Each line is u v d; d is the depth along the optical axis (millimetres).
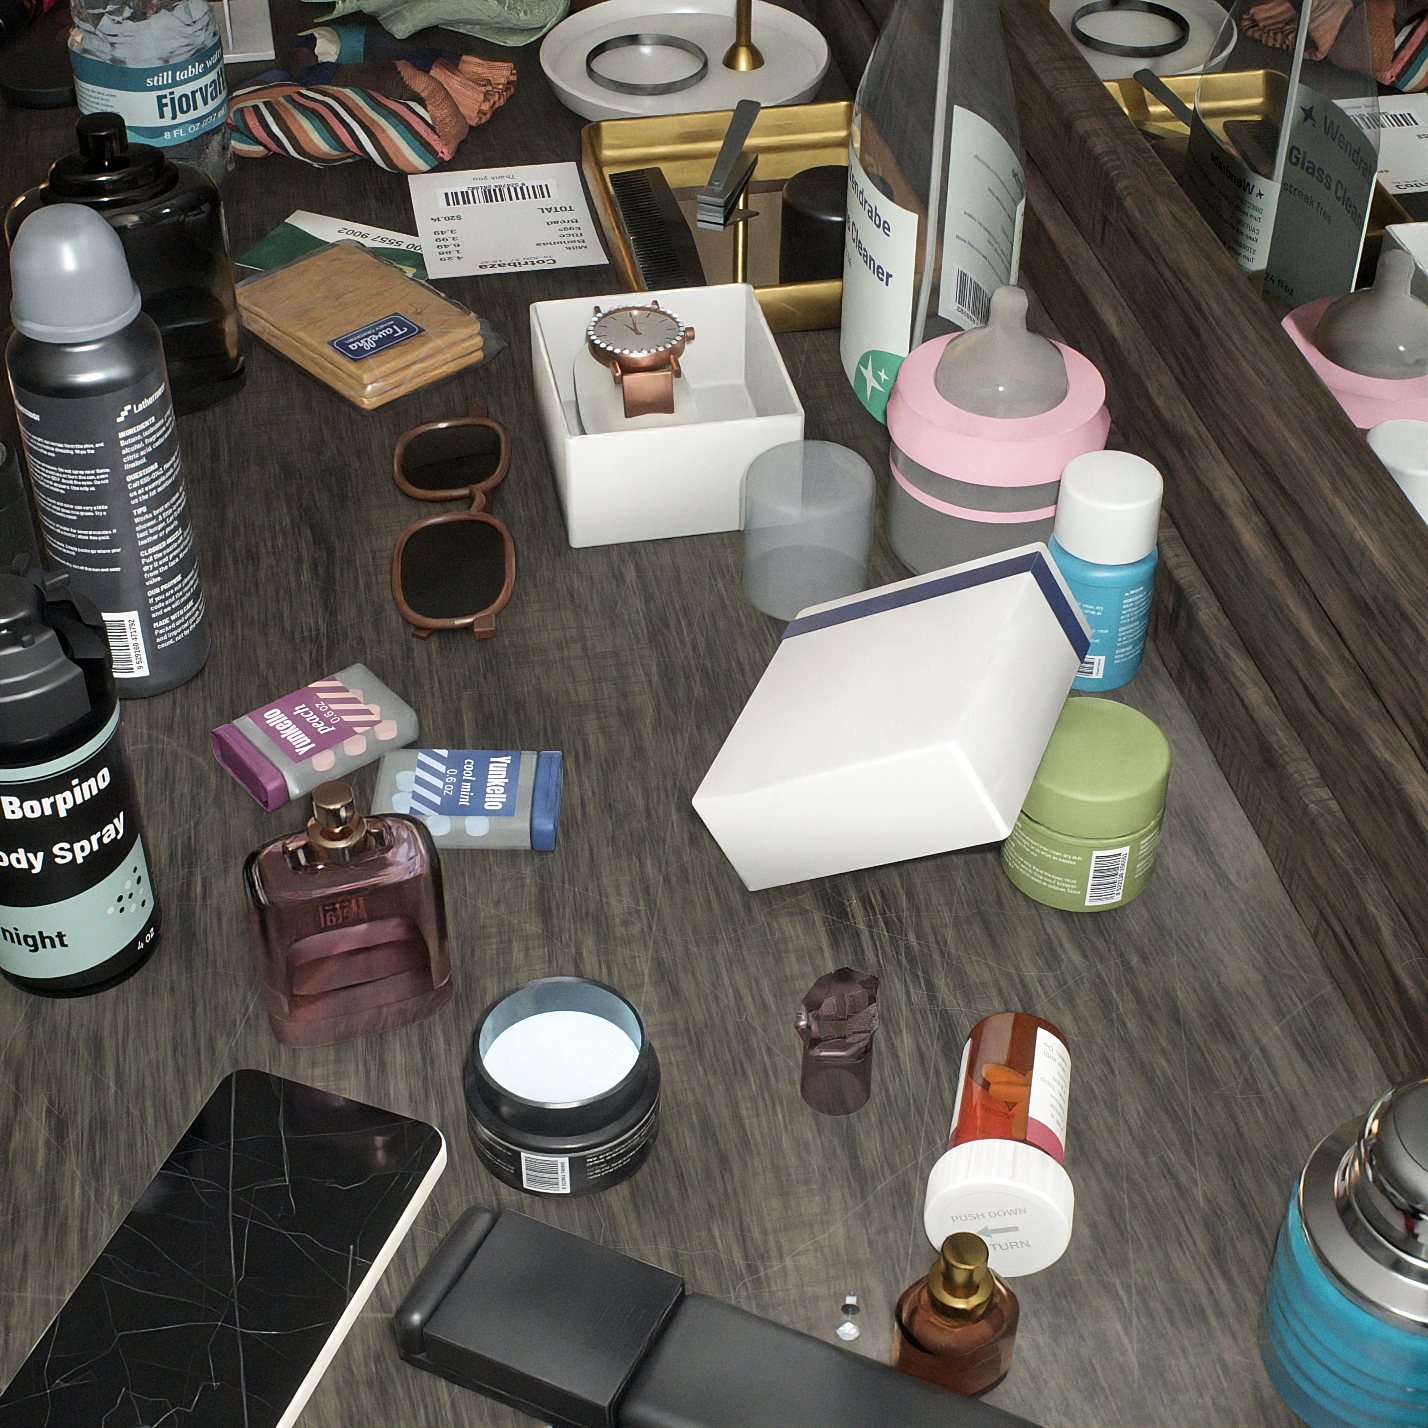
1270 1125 680
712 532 899
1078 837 725
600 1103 639
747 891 752
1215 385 805
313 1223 641
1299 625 738
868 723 717
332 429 953
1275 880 758
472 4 1216
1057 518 800
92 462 757
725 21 1238
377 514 908
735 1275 639
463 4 1216
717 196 1077
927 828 706
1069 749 730
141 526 779
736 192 1095
